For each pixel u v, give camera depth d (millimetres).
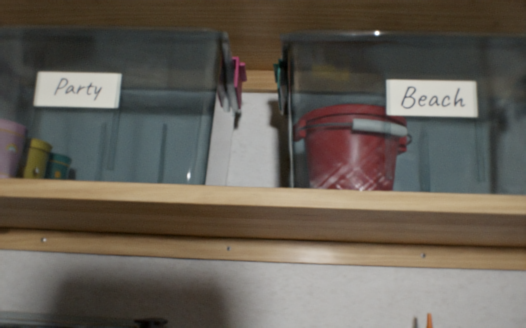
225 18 787
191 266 895
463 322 850
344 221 663
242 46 873
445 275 871
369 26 790
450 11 736
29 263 909
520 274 865
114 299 887
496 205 568
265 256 873
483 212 568
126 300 885
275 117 956
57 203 629
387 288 870
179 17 790
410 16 756
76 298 890
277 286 880
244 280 885
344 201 578
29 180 601
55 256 910
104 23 816
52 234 900
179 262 897
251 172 932
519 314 849
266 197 583
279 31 818
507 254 855
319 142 687
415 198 575
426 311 858
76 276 899
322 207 578
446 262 857
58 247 893
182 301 881
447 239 795
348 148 664
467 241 810
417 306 860
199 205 595
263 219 675
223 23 802
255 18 783
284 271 885
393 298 866
